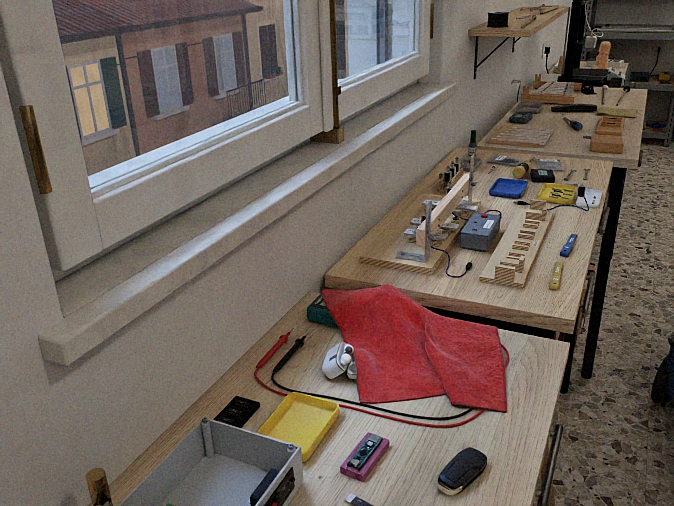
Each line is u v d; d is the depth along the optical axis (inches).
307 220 46.41
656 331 97.90
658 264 118.37
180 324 34.37
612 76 125.85
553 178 66.37
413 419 34.75
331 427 34.35
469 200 59.82
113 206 30.06
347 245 54.04
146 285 29.43
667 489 69.48
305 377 38.50
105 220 29.73
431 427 34.12
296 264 45.88
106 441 30.45
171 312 33.50
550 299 44.58
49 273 25.85
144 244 33.66
